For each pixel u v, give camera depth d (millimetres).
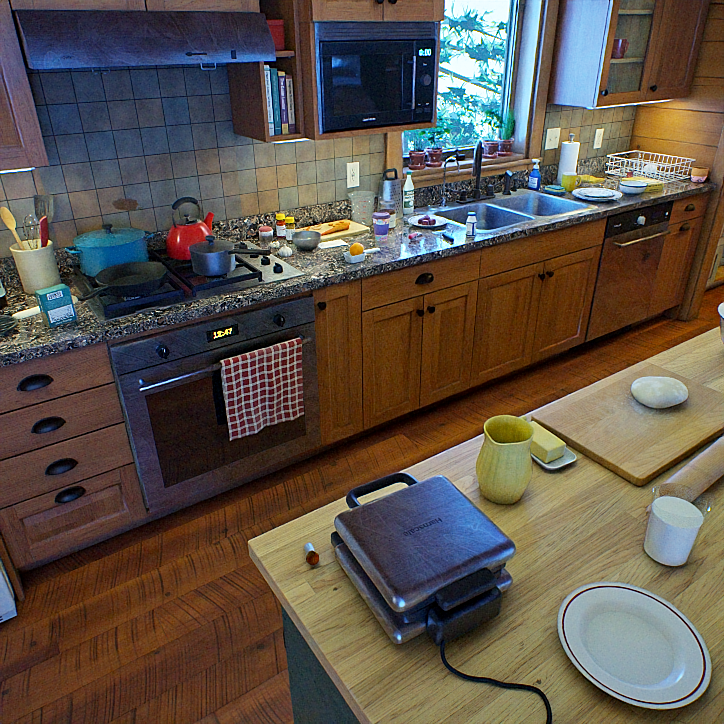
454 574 882
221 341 2154
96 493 2146
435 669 868
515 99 3479
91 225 2352
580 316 3434
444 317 2792
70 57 1723
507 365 3213
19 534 2035
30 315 2006
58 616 2040
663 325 4007
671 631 902
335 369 2543
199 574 2193
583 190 3378
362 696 833
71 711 1751
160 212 2481
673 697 807
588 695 831
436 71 2502
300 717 1291
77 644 1945
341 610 958
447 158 3364
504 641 906
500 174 3463
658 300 3856
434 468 1269
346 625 934
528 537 1093
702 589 987
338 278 2334
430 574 877
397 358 2725
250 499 2545
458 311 2830
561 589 990
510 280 2952
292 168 2734
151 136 2347
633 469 1225
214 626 1998
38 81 2075
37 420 1917
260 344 2253
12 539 2028
